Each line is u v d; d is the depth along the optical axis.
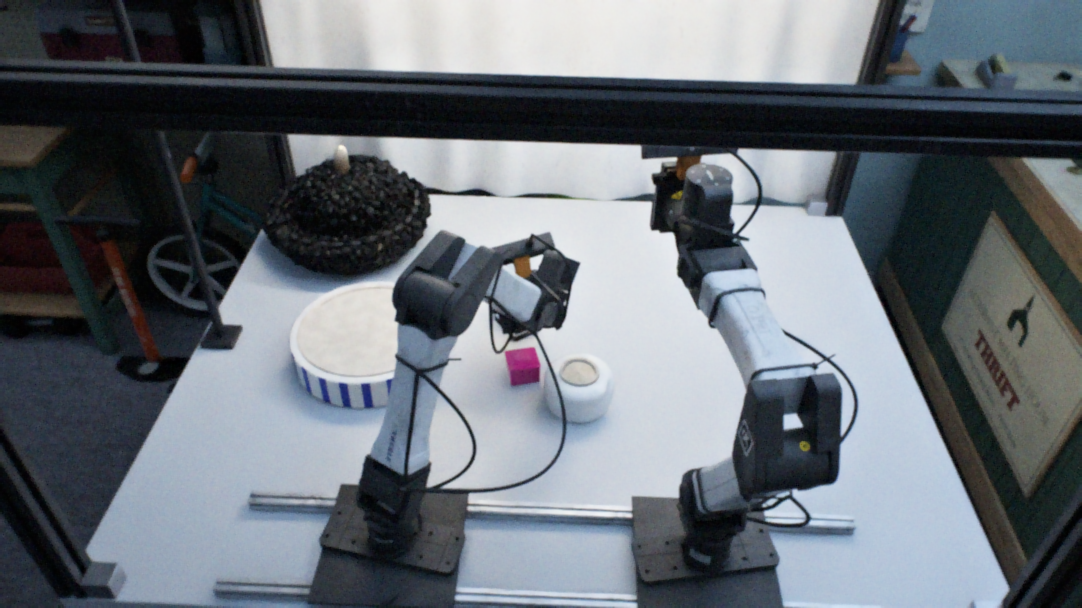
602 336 1.533
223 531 1.187
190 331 2.830
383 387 1.356
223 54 2.200
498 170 1.872
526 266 1.359
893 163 2.722
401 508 1.063
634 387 1.429
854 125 0.621
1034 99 0.619
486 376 1.445
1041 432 1.899
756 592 1.093
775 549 1.134
